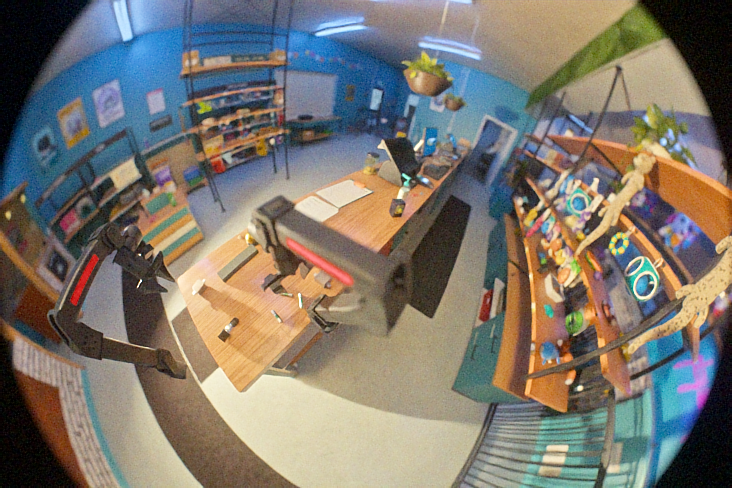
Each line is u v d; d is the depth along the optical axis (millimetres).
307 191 2694
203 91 1460
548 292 823
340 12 1293
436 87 821
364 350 1323
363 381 1149
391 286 266
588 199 488
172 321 1013
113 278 879
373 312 210
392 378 1188
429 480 564
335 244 234
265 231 279
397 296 256
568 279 543
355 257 223
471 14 695
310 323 550
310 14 1292
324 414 928
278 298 570
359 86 4772
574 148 856
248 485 353
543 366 498
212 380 854
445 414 983
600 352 193
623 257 1476
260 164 3257
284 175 2985
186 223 1407
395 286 266
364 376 1177
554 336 615
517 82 2067
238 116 1505
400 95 6765
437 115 4210
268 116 3230
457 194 3638
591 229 1959
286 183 2794
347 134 5730
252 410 813
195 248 1616
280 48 2085
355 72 4169
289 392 990
